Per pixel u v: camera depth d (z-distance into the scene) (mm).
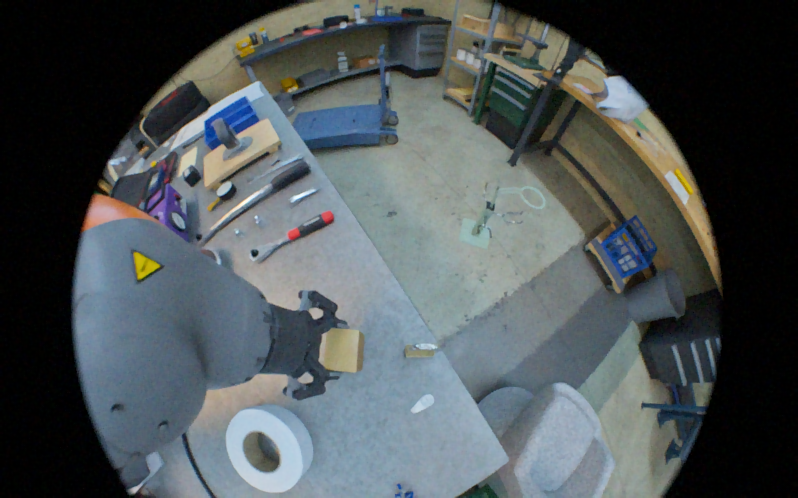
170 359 65
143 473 265
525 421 678
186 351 75
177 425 74
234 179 491
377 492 328
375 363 382
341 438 352
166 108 810
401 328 396
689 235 796
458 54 1286
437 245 1395
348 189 1505
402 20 1132
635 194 1118
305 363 258
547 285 1340
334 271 420
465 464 340
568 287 1338
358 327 396
